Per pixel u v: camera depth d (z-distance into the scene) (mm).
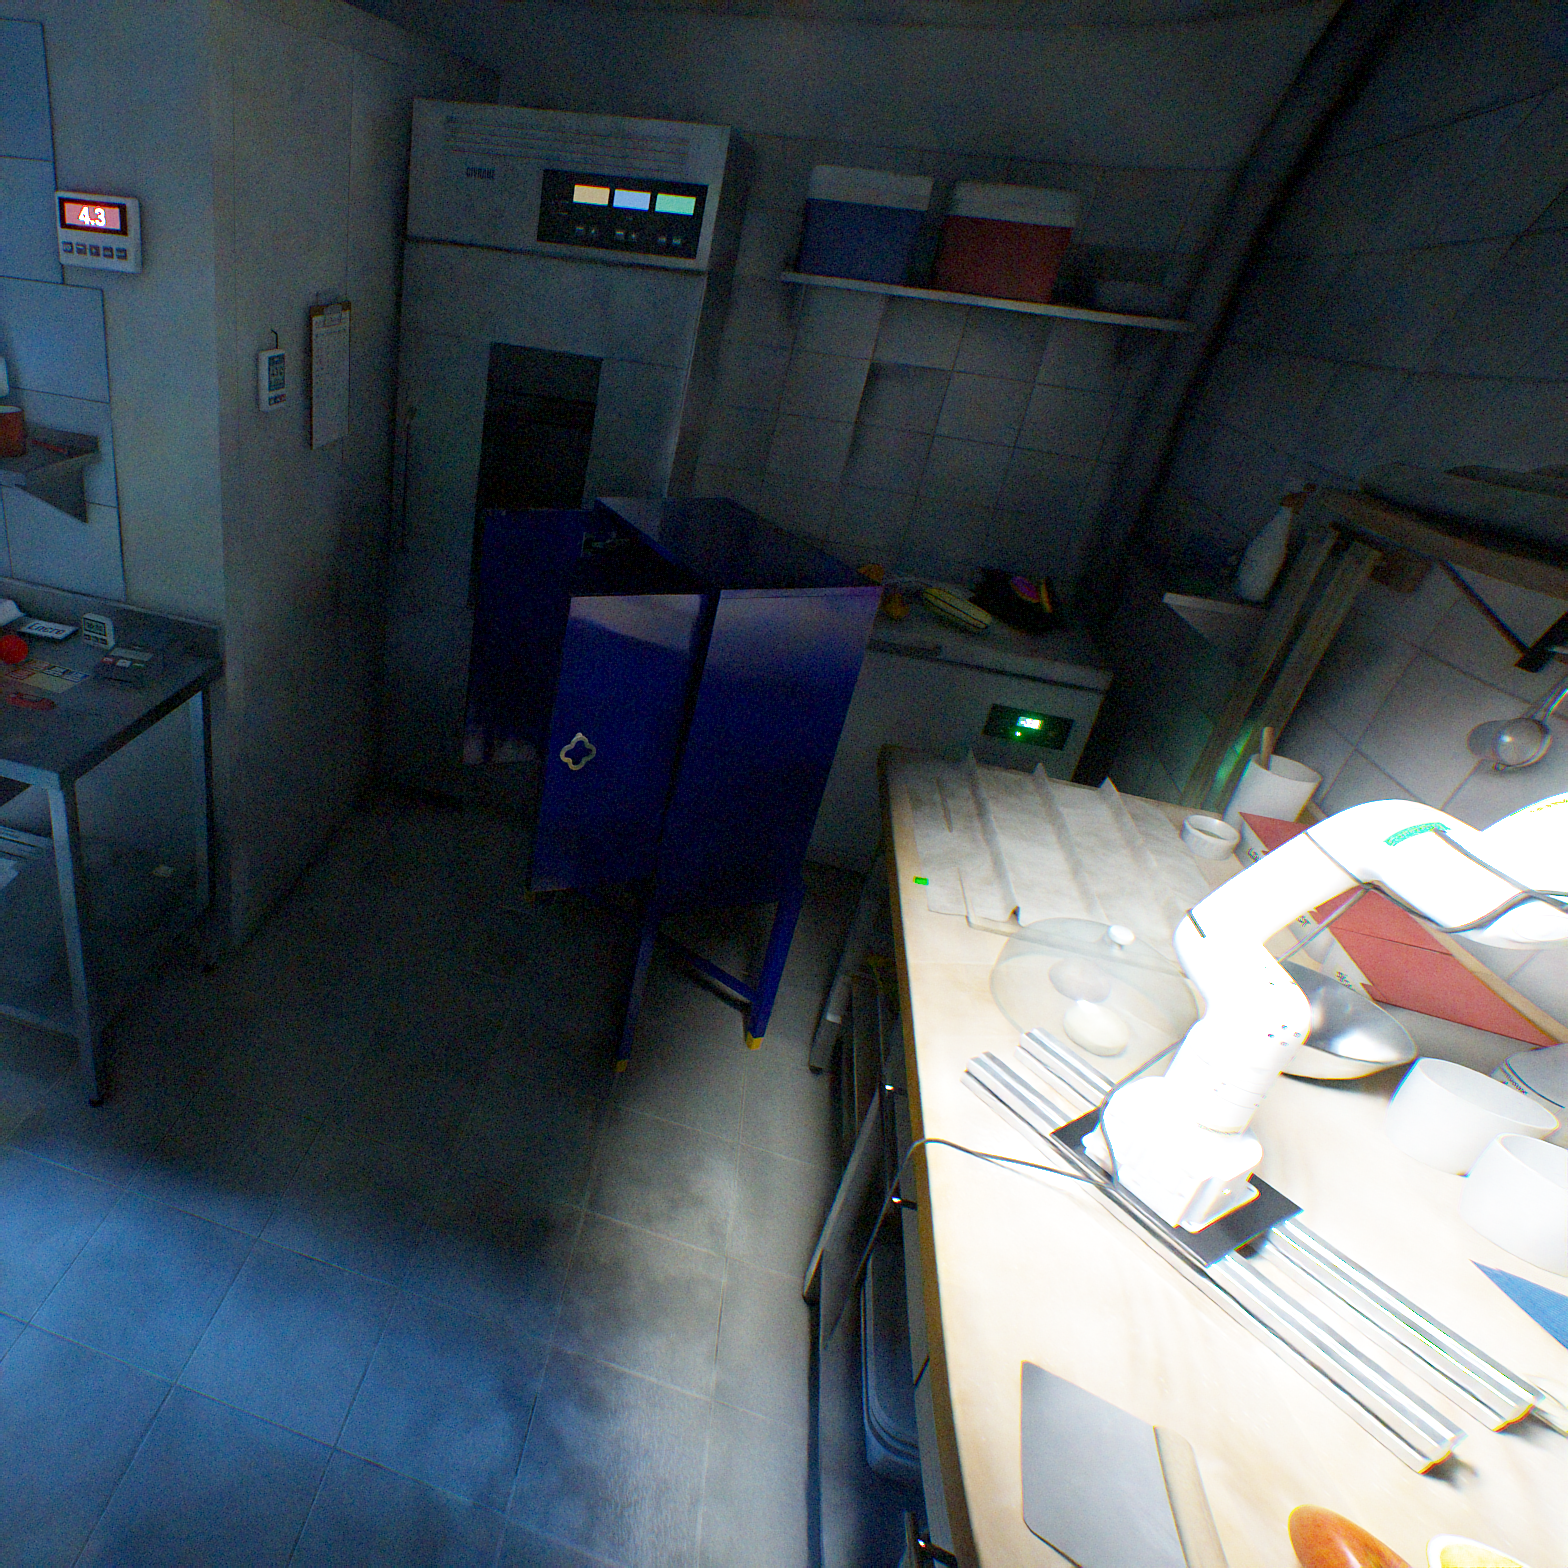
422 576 3003
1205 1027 1081
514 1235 2070
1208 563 2434
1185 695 2643
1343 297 2369
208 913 2560
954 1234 1120
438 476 2859
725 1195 2203
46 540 2312
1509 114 2154
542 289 2575
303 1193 2109
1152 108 2836
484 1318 1911
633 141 2395
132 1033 2448
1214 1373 1020
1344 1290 1089
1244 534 2516
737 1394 1826
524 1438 1729
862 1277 1869
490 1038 2540
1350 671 1974
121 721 1998
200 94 1814
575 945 2887
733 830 2251
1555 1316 1157
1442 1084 1310
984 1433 937
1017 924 1629
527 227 2540
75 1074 2324
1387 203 2354
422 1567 1554
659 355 2558
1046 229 2736
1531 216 1977
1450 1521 976
